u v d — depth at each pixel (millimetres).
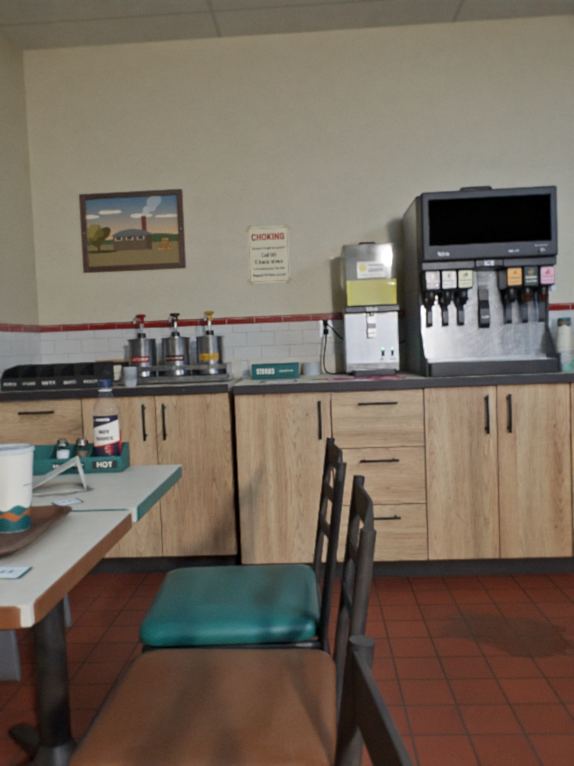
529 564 3056
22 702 2115
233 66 3625
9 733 1896
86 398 3167
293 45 3603
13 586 968
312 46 3598
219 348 3423
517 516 2957
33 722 1998
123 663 2349
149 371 3441
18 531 1253
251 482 3008
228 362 3561
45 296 3751
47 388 3197
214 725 1062
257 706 1112
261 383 3028
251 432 2995
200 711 1104
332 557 1454
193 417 3146
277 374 3356
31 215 3713
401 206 3624
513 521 2959
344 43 3589
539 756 1741
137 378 3411
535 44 3540
